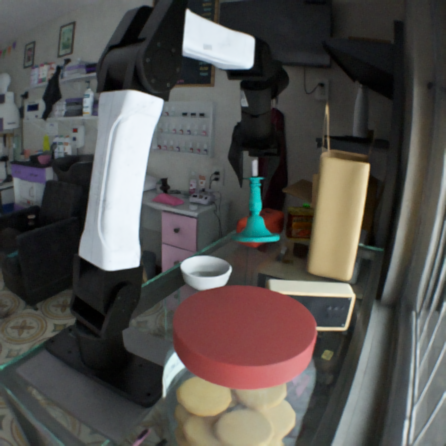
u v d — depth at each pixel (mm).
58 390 367
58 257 2179
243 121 623
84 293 390
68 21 2703
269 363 201
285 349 215
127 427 331
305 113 1919
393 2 1451
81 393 371
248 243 886
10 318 2014
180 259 2115
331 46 975
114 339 397
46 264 2091
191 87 2245
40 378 380
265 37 1816
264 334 231
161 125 2399
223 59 470
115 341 399
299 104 1922
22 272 1941
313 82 1843
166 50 346
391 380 610
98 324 394
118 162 360
